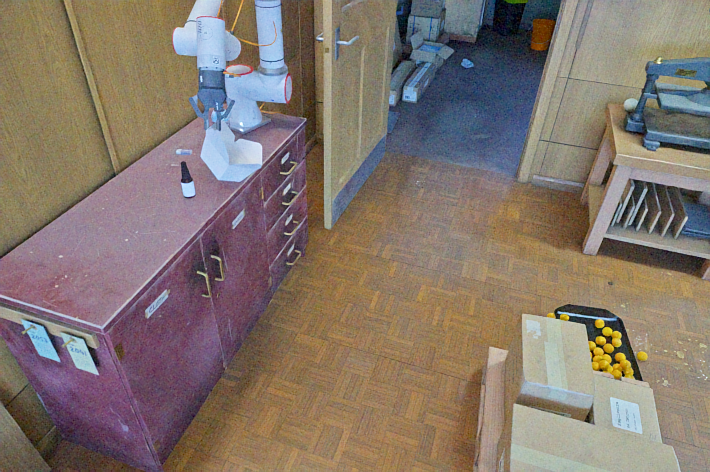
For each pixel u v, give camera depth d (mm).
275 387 2007
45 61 1423
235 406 1933
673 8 2521
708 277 2597
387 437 1854
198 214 1597
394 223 2905
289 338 2207
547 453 1421
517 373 1687
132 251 1445
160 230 1526
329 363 2108
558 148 3118
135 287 1331
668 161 2311
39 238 1476
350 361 2120
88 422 1631
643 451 1437
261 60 1913
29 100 1402
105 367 1362
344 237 2785
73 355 1325
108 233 1506
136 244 1470
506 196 3173
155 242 1480
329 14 2124
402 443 1838
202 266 1621
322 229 2836
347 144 2757
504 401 1826
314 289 2454
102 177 1729
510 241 2809
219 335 1849
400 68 4553
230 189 1718
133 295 1309
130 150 1832
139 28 1740
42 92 1435
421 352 2171
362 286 2482
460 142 3733
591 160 3096
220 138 1392
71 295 1300
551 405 1604
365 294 2439
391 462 1780
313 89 3390
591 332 2291
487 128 3937
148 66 1824
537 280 2562
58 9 1425
